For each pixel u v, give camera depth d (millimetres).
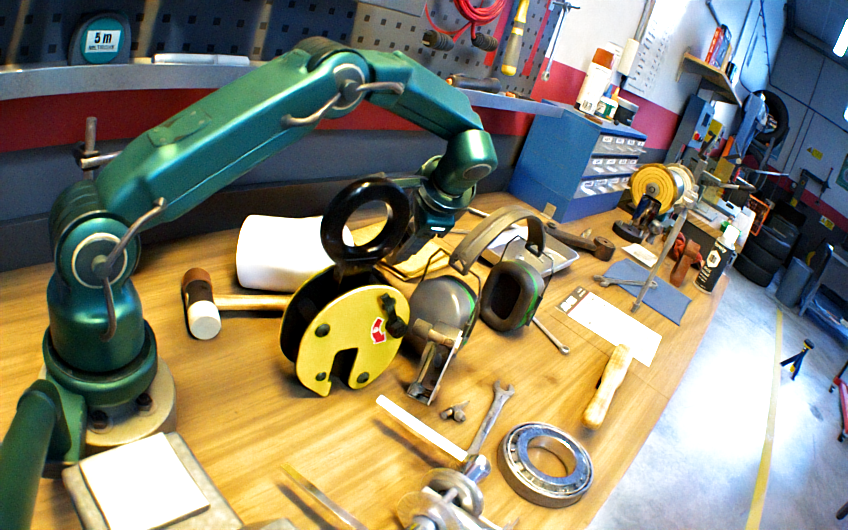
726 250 1219
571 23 1282
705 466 1985
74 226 286
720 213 2598
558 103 1357
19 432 176
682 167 2051
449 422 583
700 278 1286
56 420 237
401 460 510
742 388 2753
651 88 2021
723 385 2715
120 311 337
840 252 4174
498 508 485
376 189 460
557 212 1349
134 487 250
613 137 1662
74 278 297
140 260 647
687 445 2099
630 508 1666
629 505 1679
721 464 2022
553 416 646
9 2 348
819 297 5953
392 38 825
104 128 567
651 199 1597
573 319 902
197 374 515
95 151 443
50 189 542
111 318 316
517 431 574
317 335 491
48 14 397
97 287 313
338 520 420
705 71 2166
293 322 526
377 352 568
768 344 3560
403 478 489
